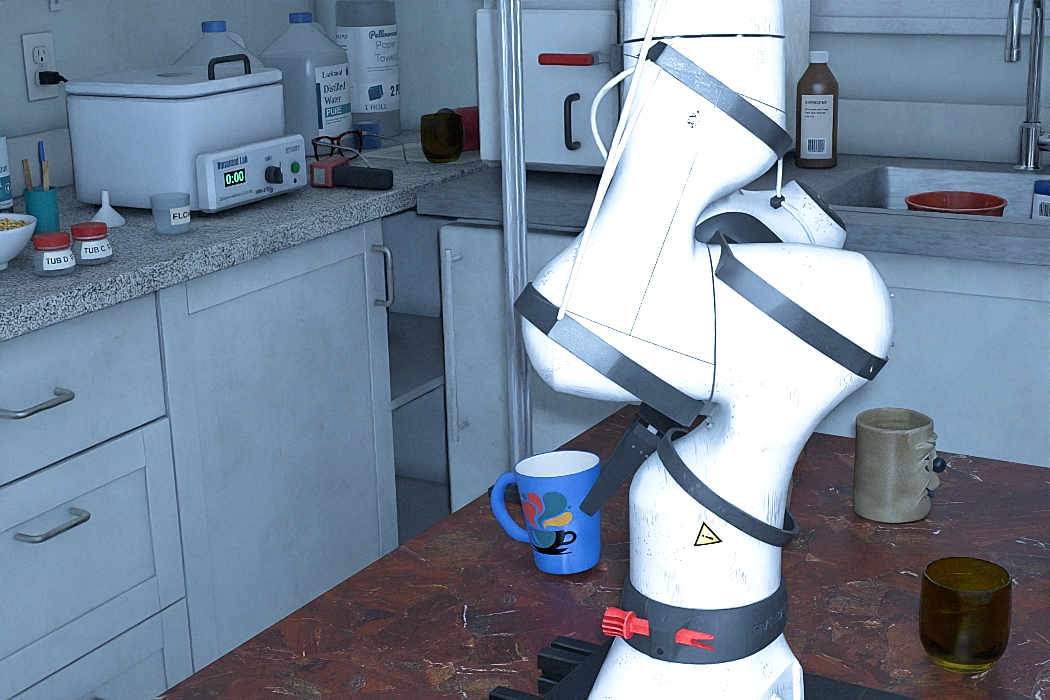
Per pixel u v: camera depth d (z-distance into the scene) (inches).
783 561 63.13
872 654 55.14
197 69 101.67
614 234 40.60
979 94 107.46
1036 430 86.92
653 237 40.01
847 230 88.15
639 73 37.59
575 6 100.17
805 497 69.83
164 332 85.11
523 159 66.98
